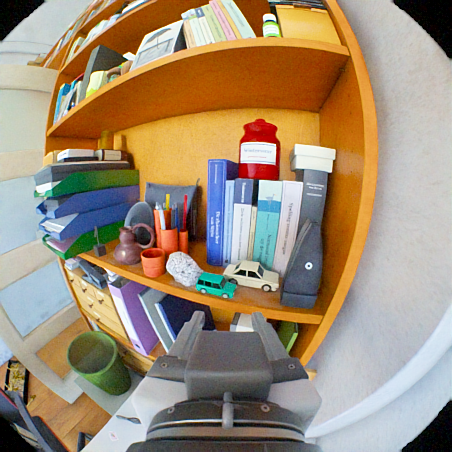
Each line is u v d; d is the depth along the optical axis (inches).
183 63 7.95
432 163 3.09
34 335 16.64
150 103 14.33
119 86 9.55
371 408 3.60
